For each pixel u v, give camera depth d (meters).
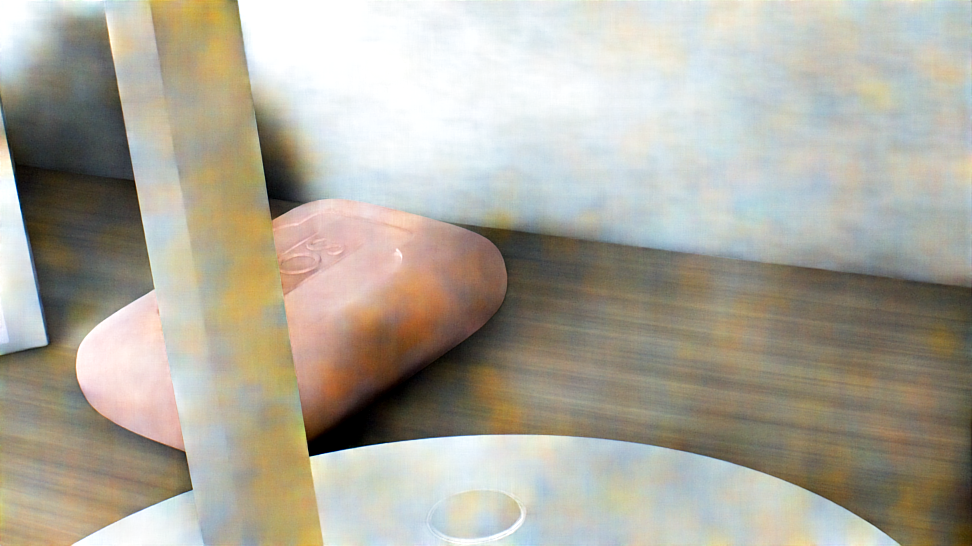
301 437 0.255
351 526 0.411
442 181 0.580
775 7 0.513
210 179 0.237
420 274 0.493
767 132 0.526
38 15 0.630
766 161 0.529
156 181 0.238
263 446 0.250
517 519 0.406
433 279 0.493
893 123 0.508
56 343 0.536
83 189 0.626
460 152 0.574
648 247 0.556
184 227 0.239
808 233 0.531
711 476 0.412
